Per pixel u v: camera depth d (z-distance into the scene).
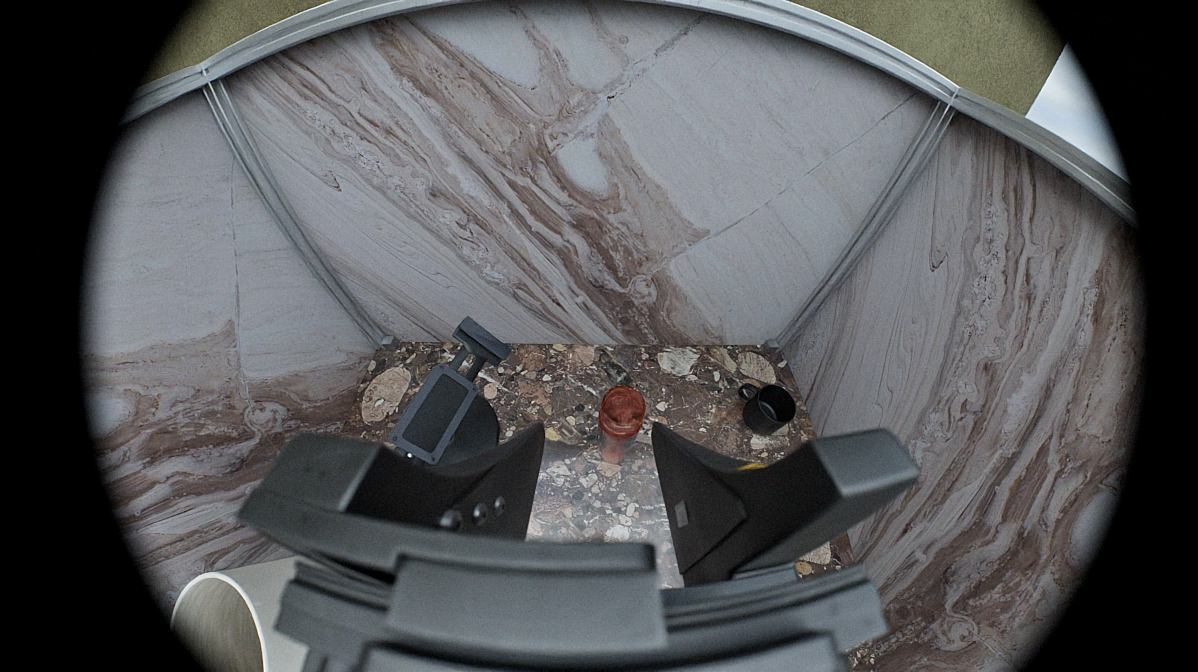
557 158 0.375
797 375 0.695
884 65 0.235
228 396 0.280
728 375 0.701
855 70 0.267
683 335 0.719
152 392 0.164
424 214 0.424
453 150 0.351
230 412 0.280
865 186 0.400
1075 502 0.120
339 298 0.516
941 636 0.218
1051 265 0.173
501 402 0.617
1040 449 0.176
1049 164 0.154
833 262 0.537
